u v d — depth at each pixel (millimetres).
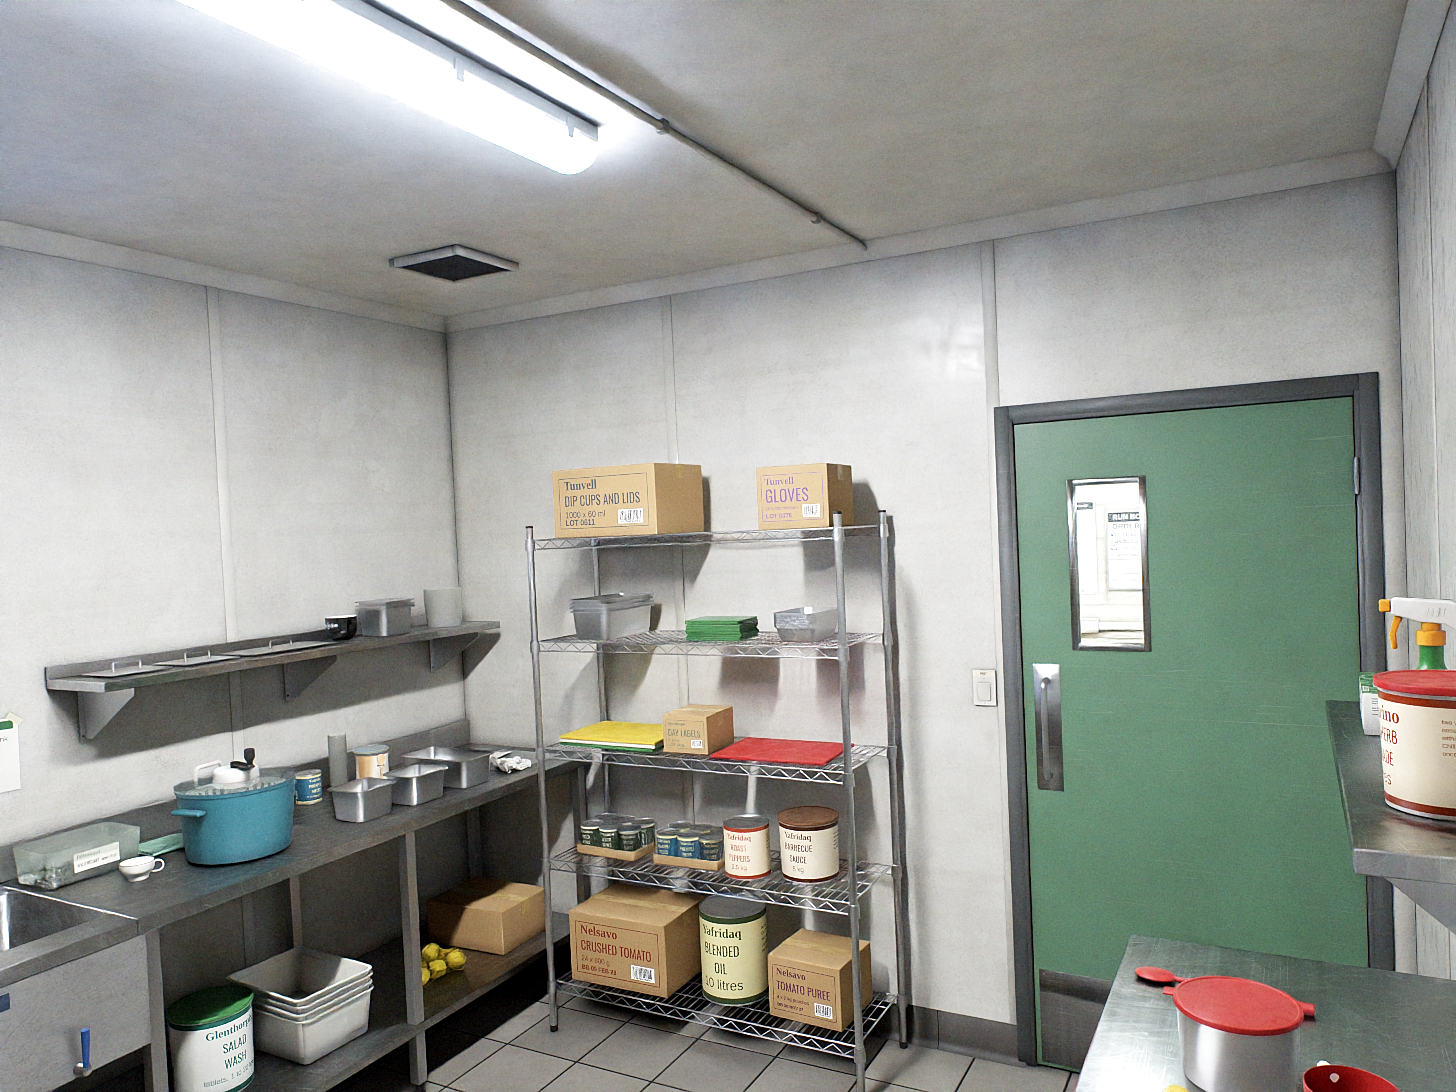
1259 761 2957
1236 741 2984
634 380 3916
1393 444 2766
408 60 1829
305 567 3707
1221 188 2917
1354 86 2297
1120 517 6032
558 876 4200
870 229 3268
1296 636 2899
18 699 2861
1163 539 3053
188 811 2810
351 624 3672
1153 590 3073
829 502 3180
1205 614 3008
